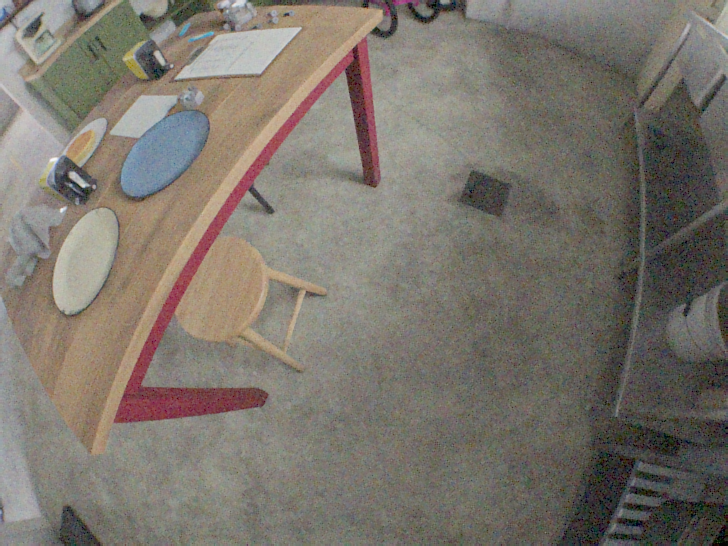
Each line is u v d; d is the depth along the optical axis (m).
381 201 1.301
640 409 0.664
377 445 0.979
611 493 0.823
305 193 1.341
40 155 1.867
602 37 1.480
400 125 1.452
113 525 0.829
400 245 1.227
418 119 1.462
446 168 1.344
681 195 1.014
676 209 0.991
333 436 0.996
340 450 0.978
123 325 0.380
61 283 0.406
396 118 1.471
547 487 0.875
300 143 1.451
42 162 1.804
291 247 1.253
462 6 1.949
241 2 0.605
